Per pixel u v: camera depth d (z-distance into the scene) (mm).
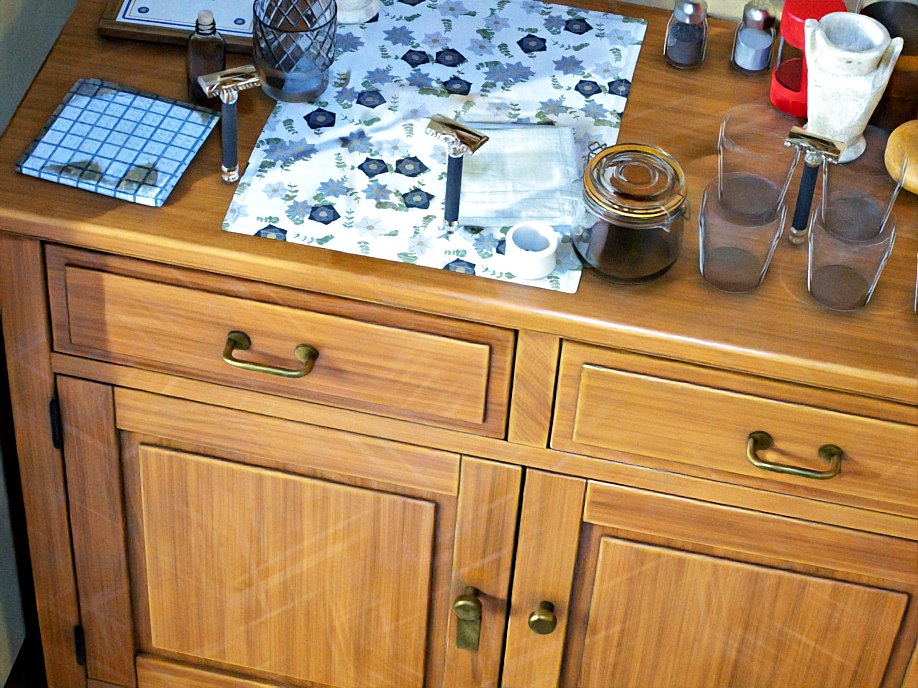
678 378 2150
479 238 2163
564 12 2427
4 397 2614
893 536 2241
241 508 2418
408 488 2350
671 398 2163
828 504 2226
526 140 2256
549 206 2194
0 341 2561
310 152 2239
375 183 2211
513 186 2206
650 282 2134
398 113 2289
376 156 2240
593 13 2428
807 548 2273
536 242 2147
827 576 2309
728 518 2267
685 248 2171
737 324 2101
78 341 2283
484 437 2264
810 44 2213
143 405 2335
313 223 2165
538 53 2373
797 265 2163
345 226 2165
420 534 2385
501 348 2172
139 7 2364
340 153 2240
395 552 2413
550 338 2151
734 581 2333
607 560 2351
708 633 2397
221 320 2219
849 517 2232
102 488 2440
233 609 2540
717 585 2342
